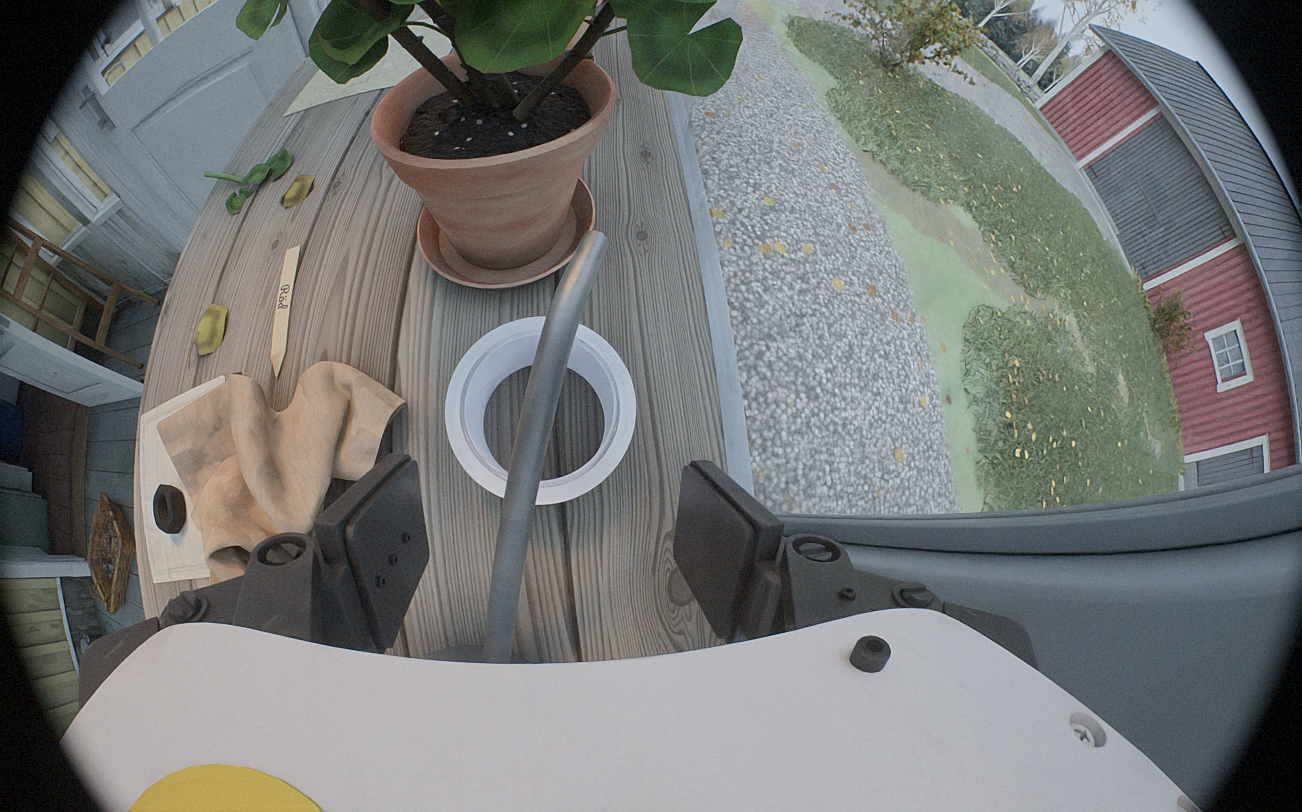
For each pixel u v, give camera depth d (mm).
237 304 183
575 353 213
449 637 190
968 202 1960
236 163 192
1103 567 57
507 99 144
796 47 2048
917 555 149
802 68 1931
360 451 180
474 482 214
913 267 1599
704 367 265
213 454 148
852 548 196
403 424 209
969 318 1579
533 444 104
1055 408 1694
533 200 173
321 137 226
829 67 2014
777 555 70
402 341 219
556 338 91
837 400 1280
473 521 209
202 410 136
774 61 1853
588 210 250
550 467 227
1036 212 2200
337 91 238
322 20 54
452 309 231
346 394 193
